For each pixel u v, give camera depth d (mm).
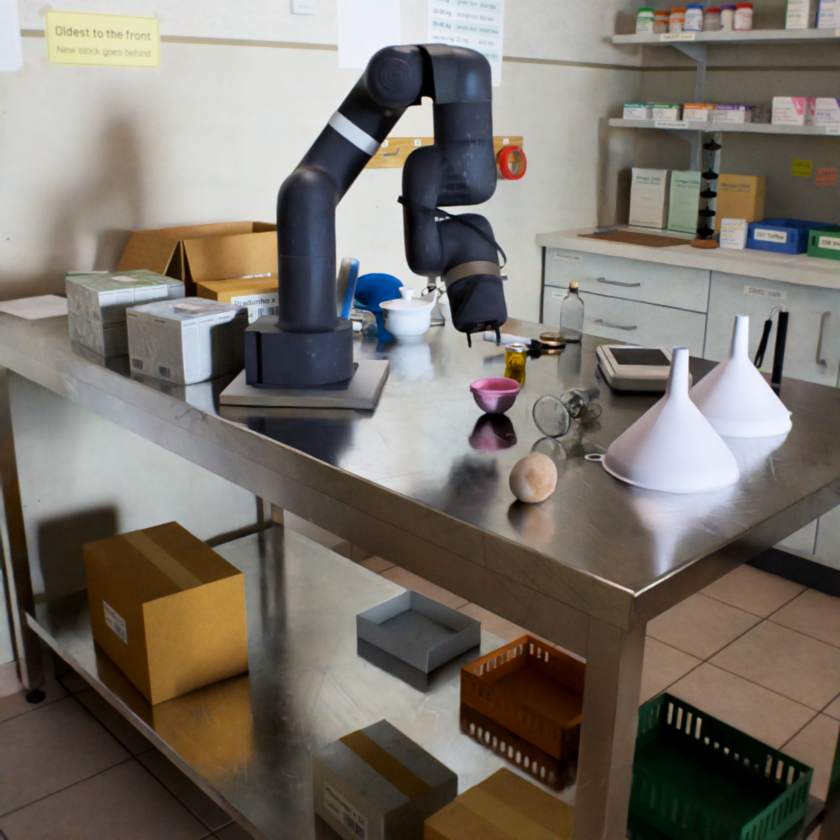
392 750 1458
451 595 2664
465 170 1256
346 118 1360
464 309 1272
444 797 1397
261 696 1776
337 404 1269
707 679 2273
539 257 3134
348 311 1553
